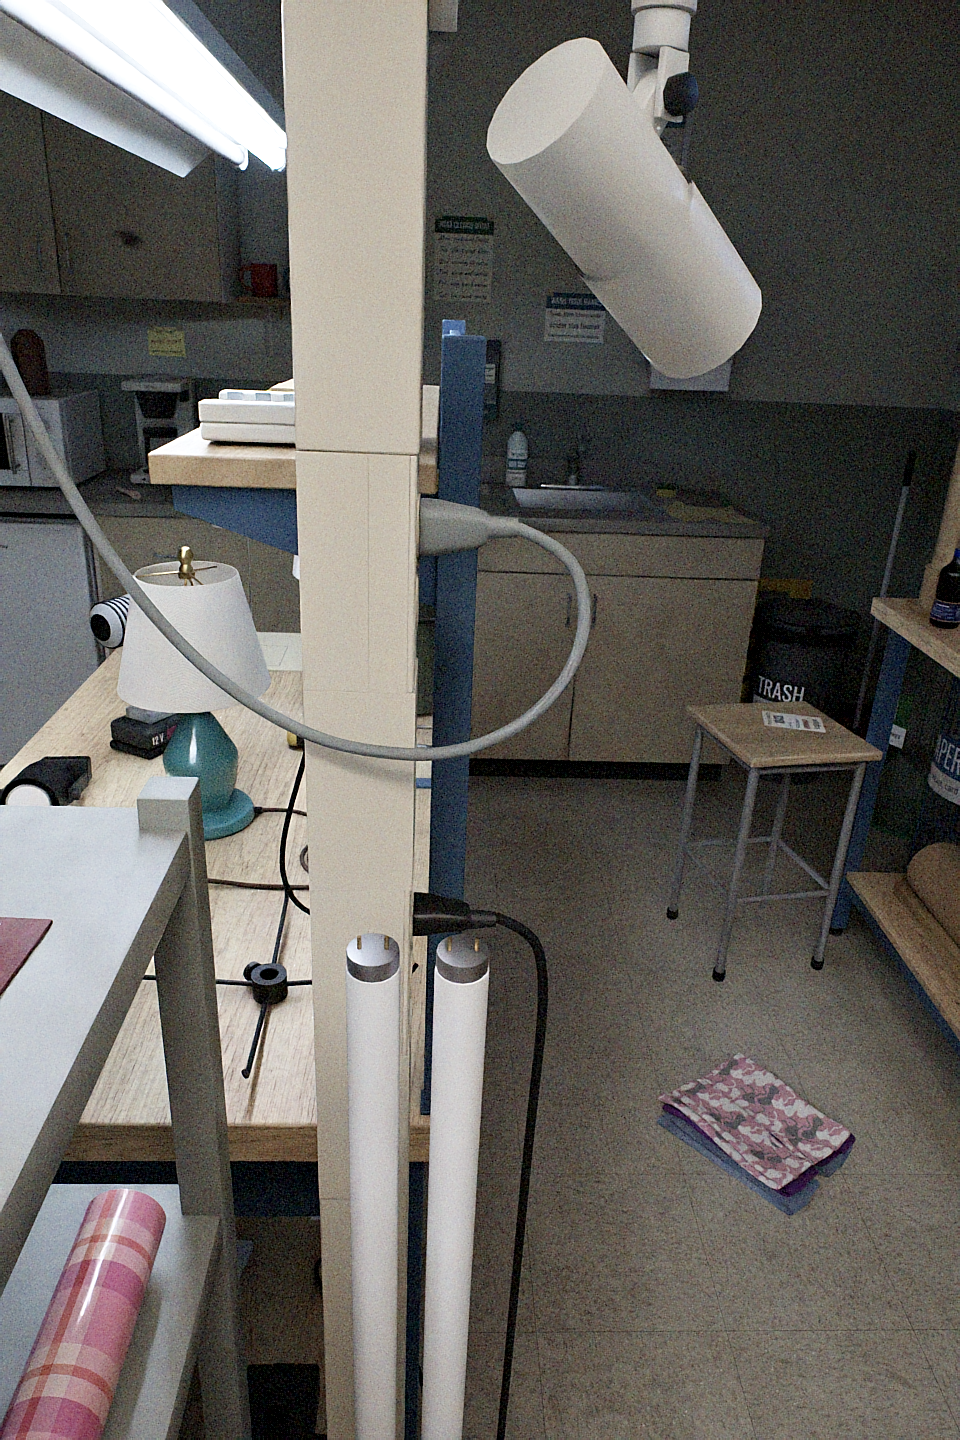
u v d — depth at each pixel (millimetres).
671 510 3096
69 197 2783
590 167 389
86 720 1434
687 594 3033
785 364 3346
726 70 3000
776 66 3001
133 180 2772
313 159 408
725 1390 1467
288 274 3181
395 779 523
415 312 433
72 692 3087
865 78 3022
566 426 3401
